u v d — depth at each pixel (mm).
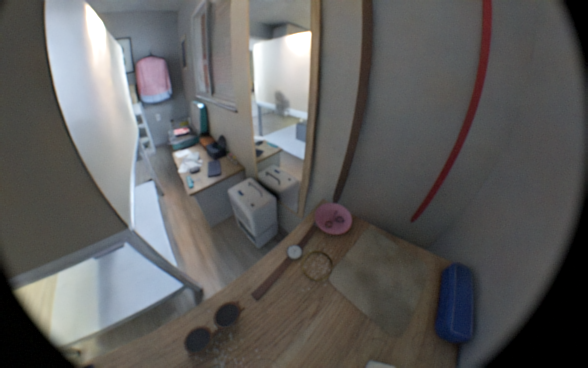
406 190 379
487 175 184
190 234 1004
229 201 1187
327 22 422
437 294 114
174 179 1642
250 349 95
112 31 1255
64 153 149
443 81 245
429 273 160
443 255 225
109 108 451
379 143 423
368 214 506
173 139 1618
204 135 1787
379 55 349
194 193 908
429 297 117
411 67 297
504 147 146
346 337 104
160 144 2394
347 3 352
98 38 336
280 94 653
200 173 1097
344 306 155
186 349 69
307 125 597
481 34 138
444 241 257
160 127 2337
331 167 591
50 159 120
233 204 966
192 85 1863
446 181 279
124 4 1113
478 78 159
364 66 366
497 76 137
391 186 418
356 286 184
